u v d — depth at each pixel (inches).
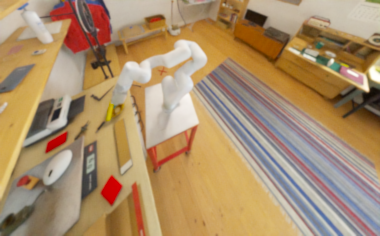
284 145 50.70
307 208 37.64
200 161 44.84
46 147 23.60
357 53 64.90
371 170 46.13
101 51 44.04
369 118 63.15
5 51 25.80
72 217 17.20
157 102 34.52
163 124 30.03
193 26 137.99
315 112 63.74
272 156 47.47
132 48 97.03
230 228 33.88
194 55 27.89
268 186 40.86
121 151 23.85
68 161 20.93
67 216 17.24
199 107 61.50
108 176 21.47
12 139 14.14
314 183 42.21
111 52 84.97
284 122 58.34
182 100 35.55
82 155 22.55
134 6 93.18
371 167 46.86
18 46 27.31
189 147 41.26
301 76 76.66
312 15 77.75
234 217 35.41
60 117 25.59
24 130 14.99
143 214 18.51
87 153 23.12
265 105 64.87
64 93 46.58
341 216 36.86
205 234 32.86
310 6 77.52
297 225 35.00
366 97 56.40
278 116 60.52
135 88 67.76
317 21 69.79
